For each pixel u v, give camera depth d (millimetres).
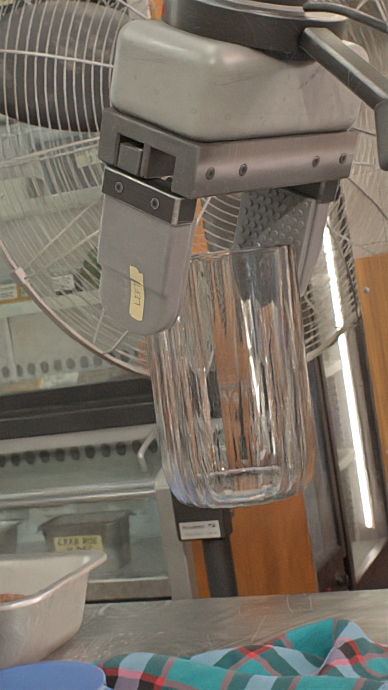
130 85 443
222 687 776
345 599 1020
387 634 913
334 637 858
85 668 615
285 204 507
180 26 438
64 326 1634
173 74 427
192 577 2173
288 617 995
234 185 447
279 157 459
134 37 438
